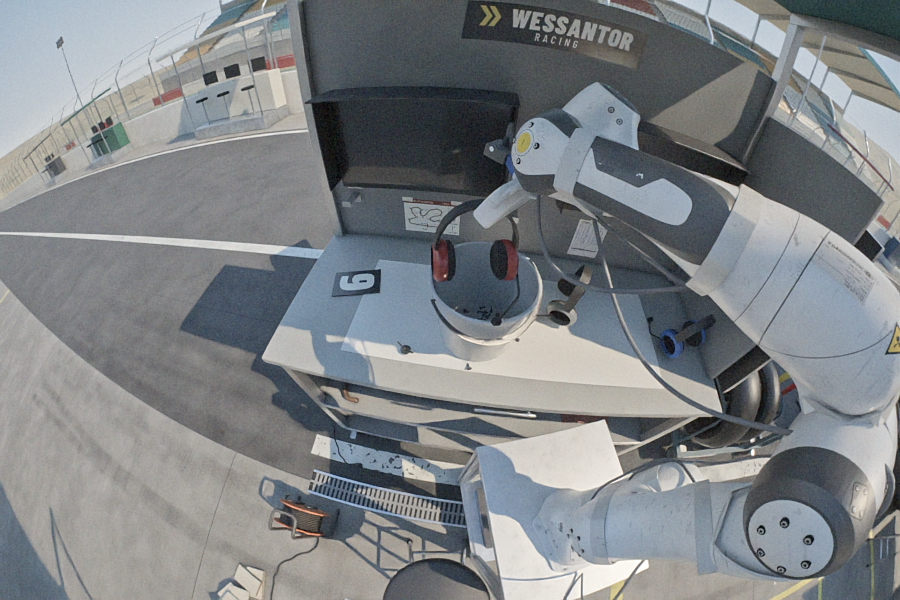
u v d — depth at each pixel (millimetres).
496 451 712
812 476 73
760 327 141
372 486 1398
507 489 645
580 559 467
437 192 929
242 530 1129
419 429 1496
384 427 1494
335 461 1477
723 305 172
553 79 657
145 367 1705
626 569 477
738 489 179
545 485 648
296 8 532
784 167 477
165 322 2014
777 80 405
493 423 1155
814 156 363
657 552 230
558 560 510
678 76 546
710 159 634
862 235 267
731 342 700
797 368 115
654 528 245
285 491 1326
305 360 820
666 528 231
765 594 638
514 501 624
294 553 1102
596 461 681
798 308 109
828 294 90
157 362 1752
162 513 1056
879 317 59
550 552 527
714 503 195
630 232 985
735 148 631
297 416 1633
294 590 961
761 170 571
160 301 2167
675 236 171
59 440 1070
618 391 773
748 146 596
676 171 164
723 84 507
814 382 102
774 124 479
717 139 636
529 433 1125
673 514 234
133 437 1323
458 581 637
